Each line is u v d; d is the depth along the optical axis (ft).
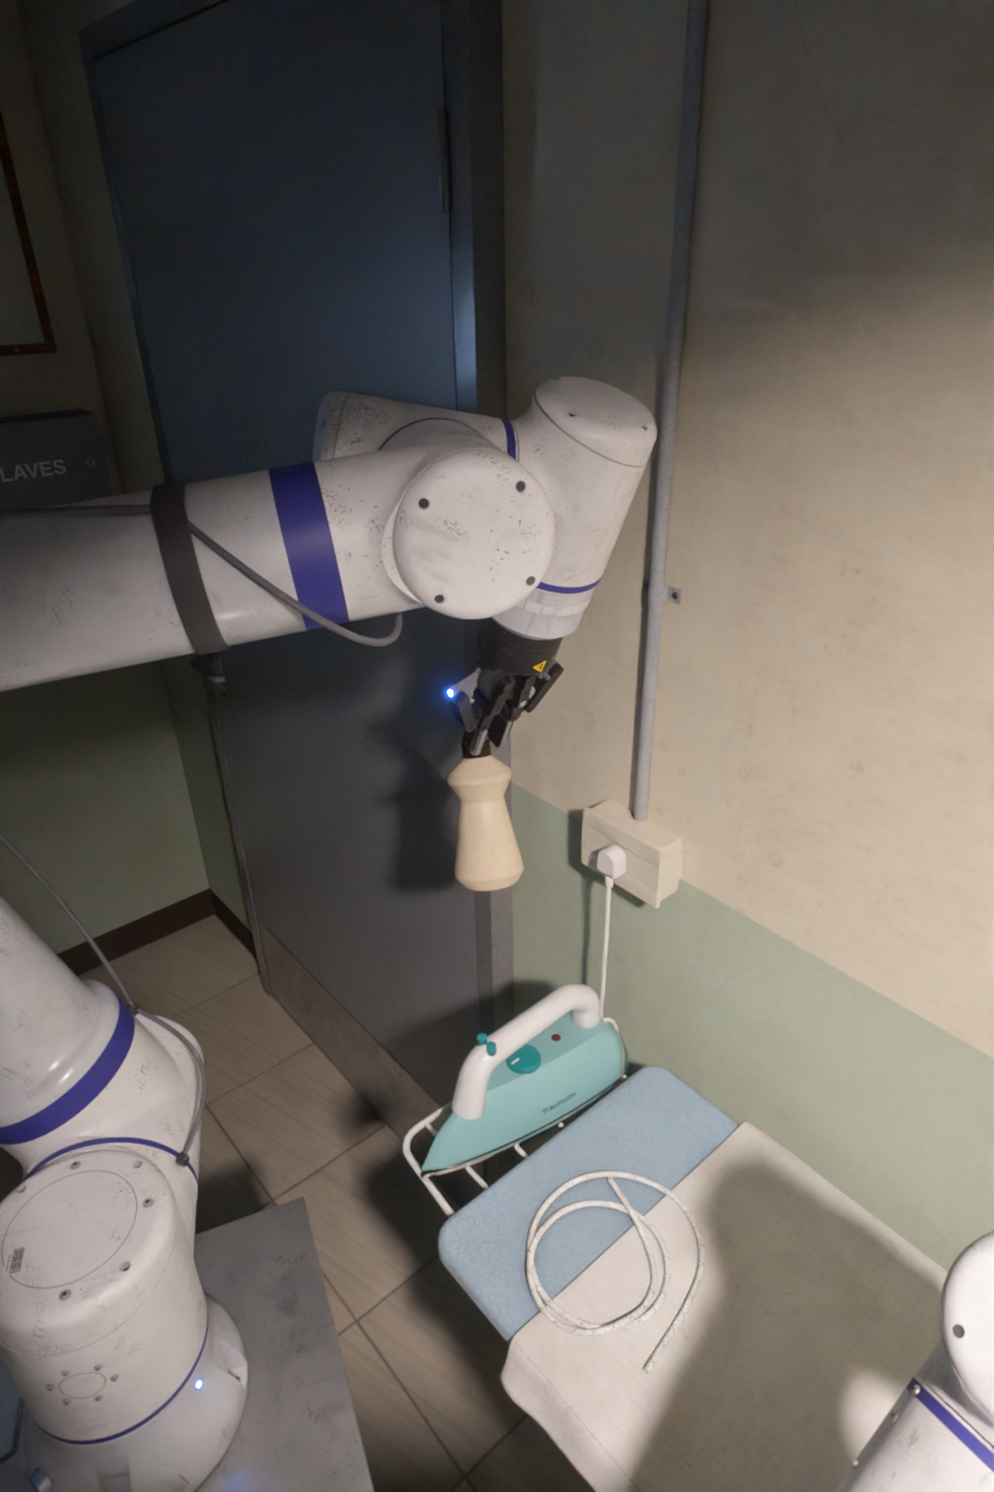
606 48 2.645
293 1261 3.274
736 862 3.333
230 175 4.143
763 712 3.009
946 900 2.718
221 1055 7.491
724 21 2.361
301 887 6.539
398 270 3.465
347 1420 2.823
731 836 3.308
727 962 3.549
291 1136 6.789
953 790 2.584
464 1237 3.045
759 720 3.033
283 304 4.162
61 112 5.639
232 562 1.632
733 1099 3.801
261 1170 6.537
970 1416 1.490
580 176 2.861
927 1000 2.890
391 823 5.082
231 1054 7.499
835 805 2.912
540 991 4.721
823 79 2.225
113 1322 2.289
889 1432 1.575
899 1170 3.221
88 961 8.371
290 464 4.607
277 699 5.737
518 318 3.266
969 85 2.001
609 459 2.146
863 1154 3.330
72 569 1.597
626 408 2.220
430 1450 4.988
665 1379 2.645
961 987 2.778
